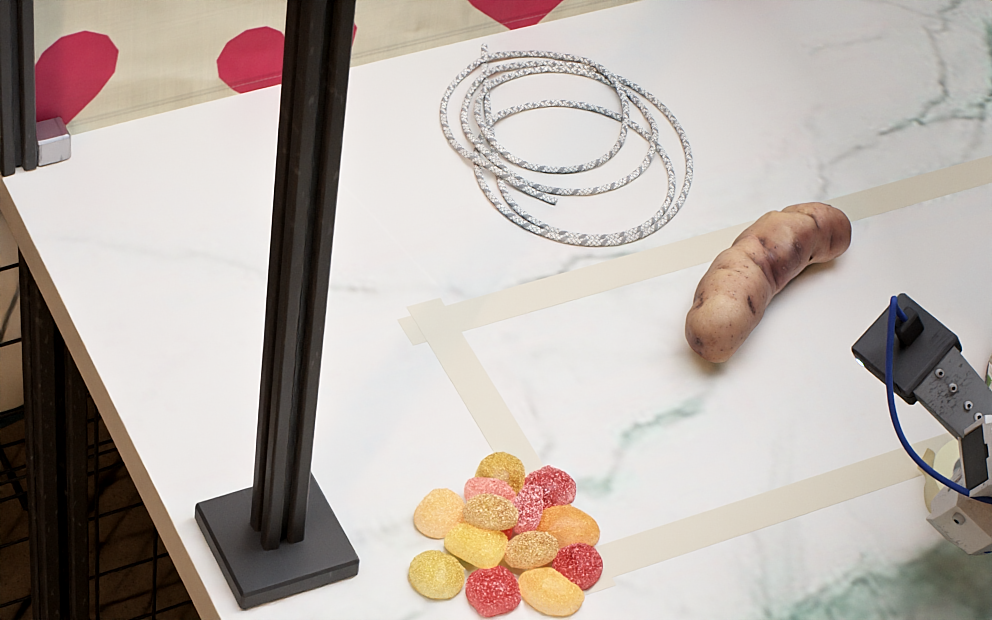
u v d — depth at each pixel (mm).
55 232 1293
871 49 1421
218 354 1241
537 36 1412
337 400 1224
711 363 1251
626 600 1151
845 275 1297
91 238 1291
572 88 1384
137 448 1199
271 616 1137
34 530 1556
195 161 1332
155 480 1187
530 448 1209
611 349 1254
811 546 1176
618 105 1376
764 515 1187
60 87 1312
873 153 1361
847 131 1372
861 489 1200
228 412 1217
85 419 1463
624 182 1331
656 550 1171
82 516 1531
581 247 1301
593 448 1211
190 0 1301
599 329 1263
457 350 1249
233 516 1159
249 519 1158
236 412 1217
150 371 1232
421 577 1144
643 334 1262
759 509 1189
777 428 1224
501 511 1149
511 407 1226
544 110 1370
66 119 1331
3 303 1759
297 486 1117
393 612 1142
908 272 1301
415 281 1280
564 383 1238
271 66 1362
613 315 1270
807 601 1154
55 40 1285
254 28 1335
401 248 1295
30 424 1478
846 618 1149
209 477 1189
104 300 1262
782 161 1353
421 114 1364
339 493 1186
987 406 1066
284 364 1048
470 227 1307
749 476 1203
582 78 1390
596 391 1235
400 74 1385
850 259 1305
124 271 1276
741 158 1352
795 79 1399
